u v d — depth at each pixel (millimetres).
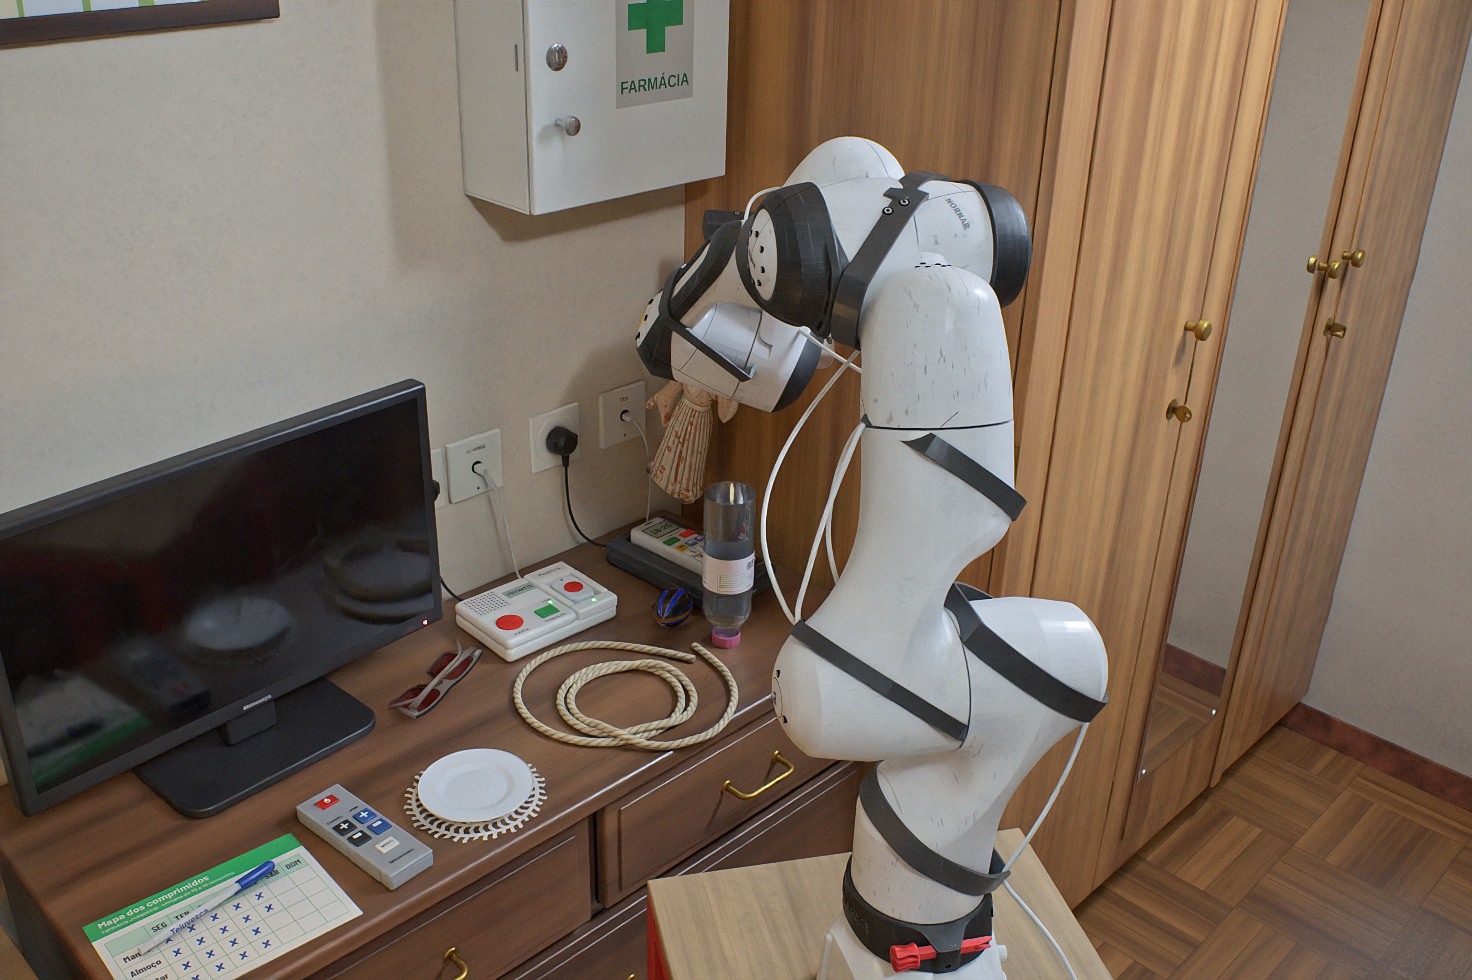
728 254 1228
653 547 1846
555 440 1812
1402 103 2097
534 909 1437
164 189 1351
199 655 1385
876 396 962
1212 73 1618
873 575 970
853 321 980
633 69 1552
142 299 1373
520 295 1721
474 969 1400
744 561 1635
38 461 1351
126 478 1272
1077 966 1211
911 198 1003
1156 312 1720
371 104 1483
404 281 1591
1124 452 1789
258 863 1329
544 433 1817
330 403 1574
